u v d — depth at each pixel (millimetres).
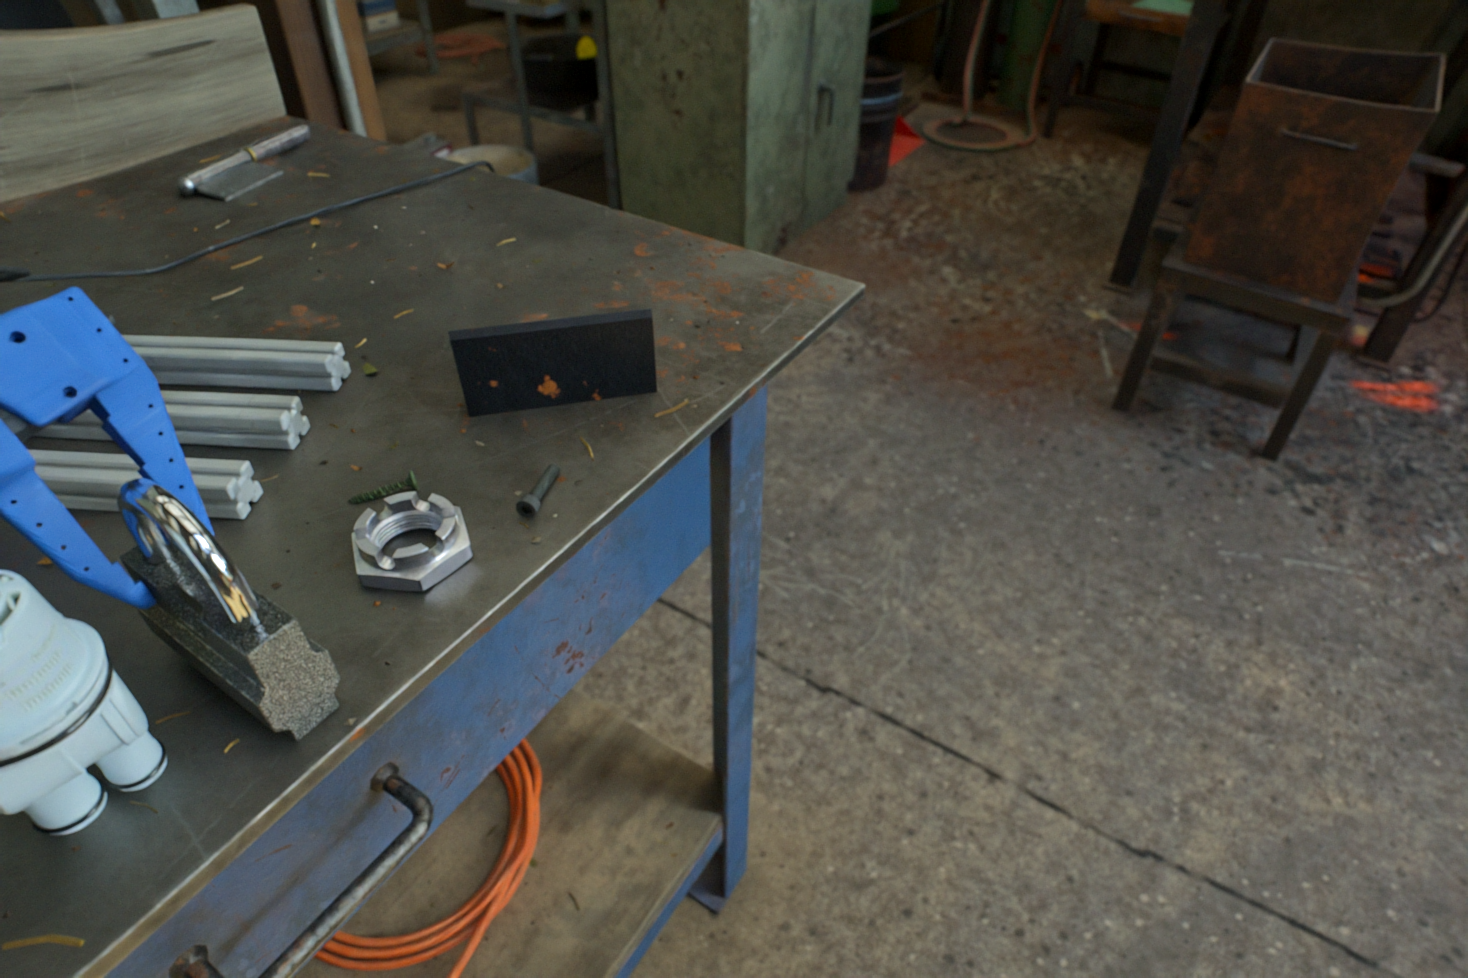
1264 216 1602
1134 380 1891
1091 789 1237
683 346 510
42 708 236
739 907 1103
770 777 1242
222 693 318
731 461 615
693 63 2109
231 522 388
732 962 1052
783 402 1961
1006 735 1303
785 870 1140
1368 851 1162
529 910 882
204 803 284
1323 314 1604
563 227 631
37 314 264
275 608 285
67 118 667
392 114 3430
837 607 1490
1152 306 1779
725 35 2021
